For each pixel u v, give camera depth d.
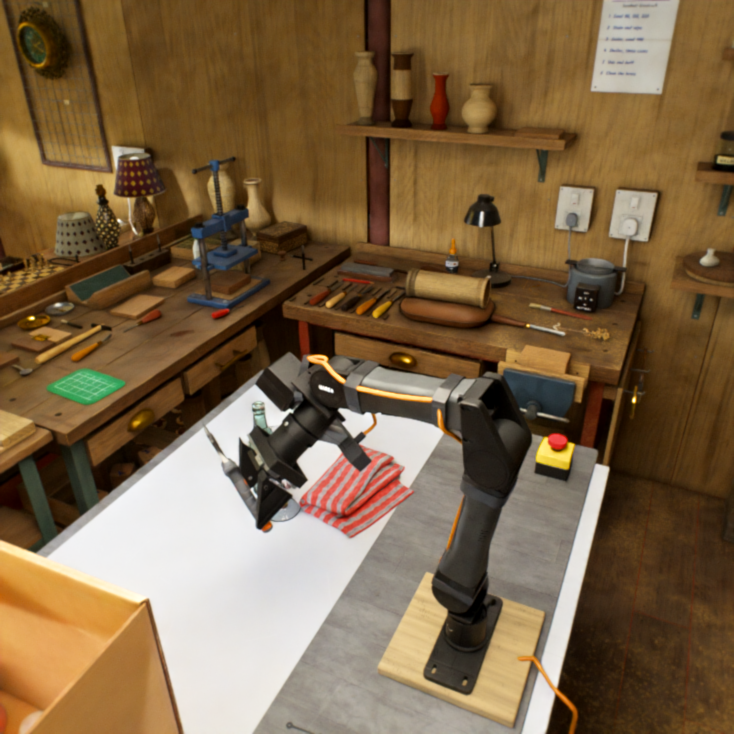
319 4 2.359
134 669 0.708
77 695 0.631
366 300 2.285
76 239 2.783
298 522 1.293
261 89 2.611
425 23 2.230
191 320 2.112
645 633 1.995
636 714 1.770
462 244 2.529
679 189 2.116
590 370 1.879
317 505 1.286
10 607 0.822
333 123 2.541
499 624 1.059
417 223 2.573
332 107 2.513
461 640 0.997
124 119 2.980
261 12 2.468
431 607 1.090
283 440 0.968
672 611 2.064
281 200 2.803
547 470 1.400
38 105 3.173
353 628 1.074
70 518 1.995
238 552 1.224
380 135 2.259
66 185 3.332
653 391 2.456
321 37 2.410
